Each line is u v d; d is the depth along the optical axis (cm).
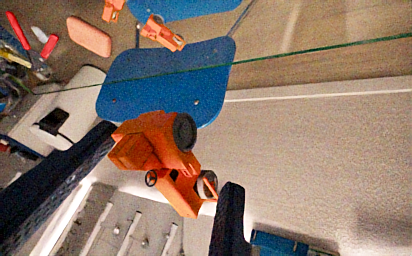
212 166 129.0
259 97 142.9
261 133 127.3
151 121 11.0
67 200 159.8
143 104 61.3
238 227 10.8
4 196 7.9
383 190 85.8
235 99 152.0
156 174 11.4
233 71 144.7
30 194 8.2
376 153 94.5
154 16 38.5
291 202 98.2
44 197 8.5
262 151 120.0
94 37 45.8
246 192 110.3
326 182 96.6
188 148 11.5
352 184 91.7
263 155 118.3
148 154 10.7
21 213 7.8
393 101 104.4
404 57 101.6
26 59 65.4
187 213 13.2
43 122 156.3
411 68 104.4
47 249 149.6
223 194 13.2
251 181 112.6
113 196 138.4
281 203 99.8
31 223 8.0
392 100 104.9
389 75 110.8
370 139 98.9
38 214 8.2
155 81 62.5
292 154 111.3
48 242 153.3
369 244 78.4
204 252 93.4
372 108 106.9
